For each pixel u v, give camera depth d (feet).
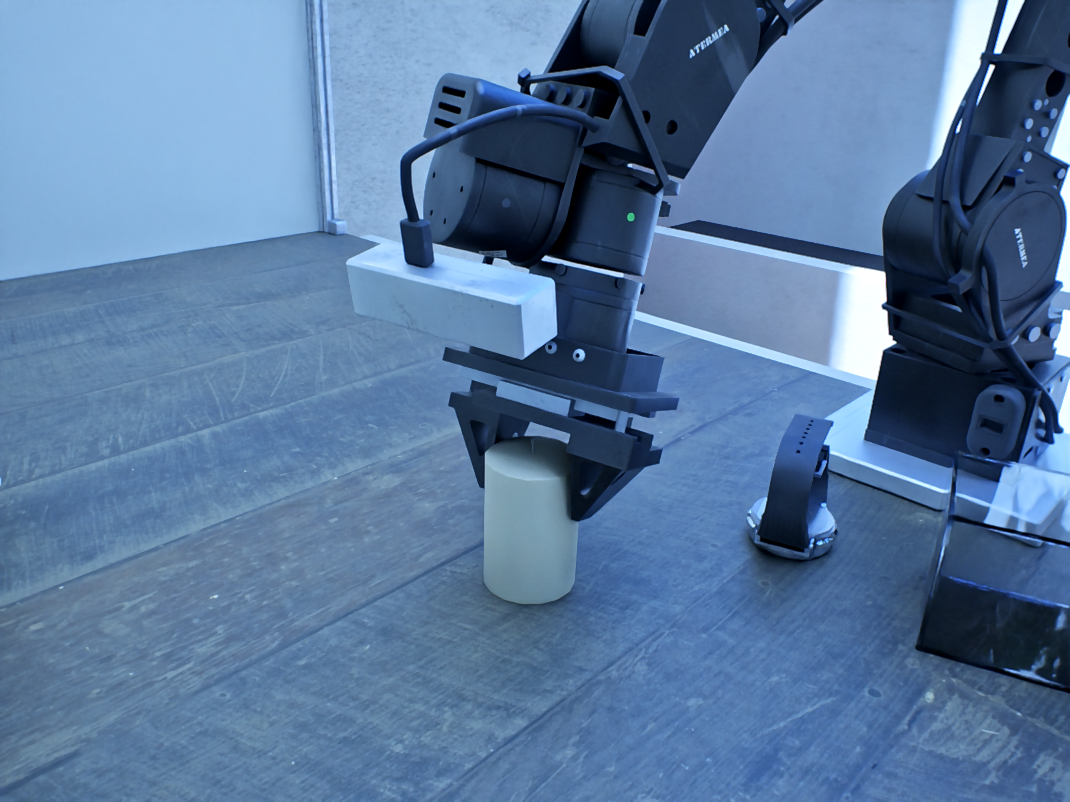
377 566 1.585
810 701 1.305
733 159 10.742
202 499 1.779
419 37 4.948
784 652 1.405
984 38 8.582
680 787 1.149
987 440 1.808
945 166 1.712
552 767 1.172
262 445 2.009
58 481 1.826
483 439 1.554
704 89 1.281
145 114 3.302
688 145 1.305
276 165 3.754
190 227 3.558
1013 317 1.762
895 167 9.472
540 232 1.314
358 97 4.771
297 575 1.551
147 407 2.178
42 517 1.697
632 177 1.355
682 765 1.183
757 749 1.214
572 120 1.224
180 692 1.277
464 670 1.340
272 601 1.480
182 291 3.076
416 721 1.240
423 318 1.164
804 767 1.188
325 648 1.376
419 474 1.908
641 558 1.638
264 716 1.239
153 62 3.268
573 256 1.369
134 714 1.234
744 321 9.167
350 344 2.643
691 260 9.408
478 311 1.099
